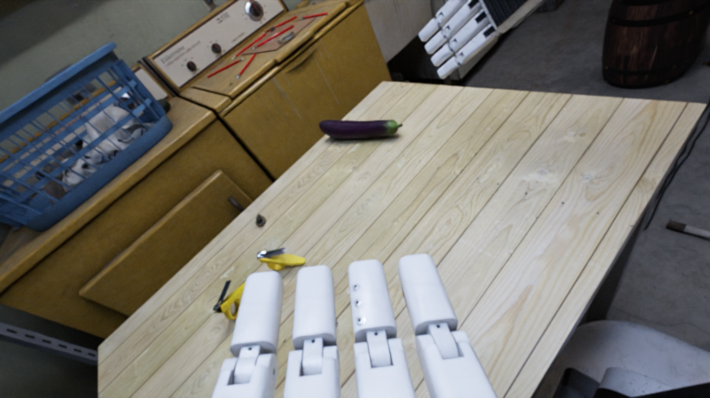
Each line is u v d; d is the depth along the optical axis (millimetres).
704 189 1022
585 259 335
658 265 941
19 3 1101
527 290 340
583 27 1884
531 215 396
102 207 816
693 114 390
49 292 815
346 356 380
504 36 2198
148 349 543
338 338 400
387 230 484
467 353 83
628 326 592
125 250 883
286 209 640
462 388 75
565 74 1679
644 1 1173
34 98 691
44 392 1022
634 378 422
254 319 98
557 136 460
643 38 1244
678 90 1309
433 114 634
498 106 563
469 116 580
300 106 1081
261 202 700
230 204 1016
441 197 480
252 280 111
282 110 1043
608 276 691
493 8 325
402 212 495
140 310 629
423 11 1580
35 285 791
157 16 1354
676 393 296
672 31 1189
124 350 569
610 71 1436
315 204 608
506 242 386
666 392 314
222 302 472
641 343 568
